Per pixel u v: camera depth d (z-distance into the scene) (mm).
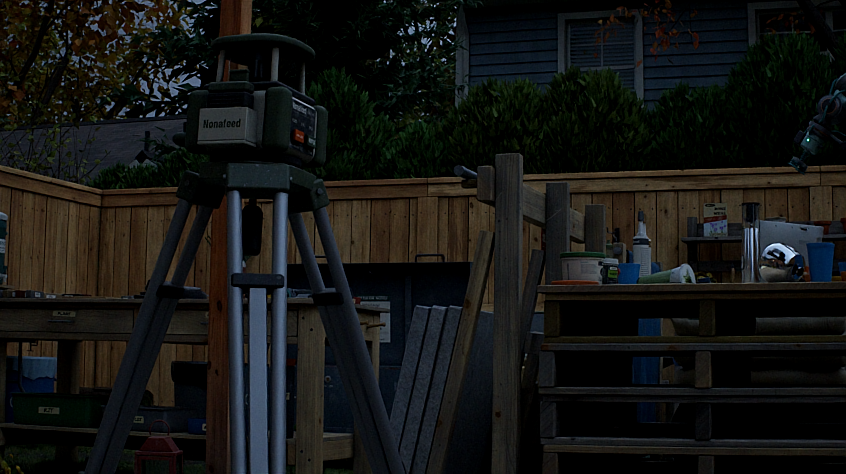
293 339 5624
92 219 9747
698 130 9375
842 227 8033
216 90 1938
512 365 3303
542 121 9782
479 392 3654
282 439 1744
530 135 9870
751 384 4072
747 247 3497
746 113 9257
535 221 3783
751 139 9240
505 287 3331
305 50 2017
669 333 8393
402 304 7911
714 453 3076
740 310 3693
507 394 3299
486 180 3346
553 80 10019
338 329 2102
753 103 9329
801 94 9282
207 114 1930
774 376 4243
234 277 1836
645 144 9701
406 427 3371
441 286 7838
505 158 3368
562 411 3299
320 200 2043
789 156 9091
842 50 9332
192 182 2002
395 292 7929
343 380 2136
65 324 6004
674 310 3720
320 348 5623
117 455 2069
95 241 9779
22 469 6149
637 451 3137
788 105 9103
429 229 8972
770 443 3054
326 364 8050
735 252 8316
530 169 9609
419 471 3354
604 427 3771
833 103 3438
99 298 6392
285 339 1816
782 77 9216
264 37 1967
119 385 2015
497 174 3371
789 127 9100
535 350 3893
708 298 3133
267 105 1937
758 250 3496
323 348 5653
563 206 3843
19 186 8857
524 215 3647
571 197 8701
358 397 2122
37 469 6377
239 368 1779
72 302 5969
